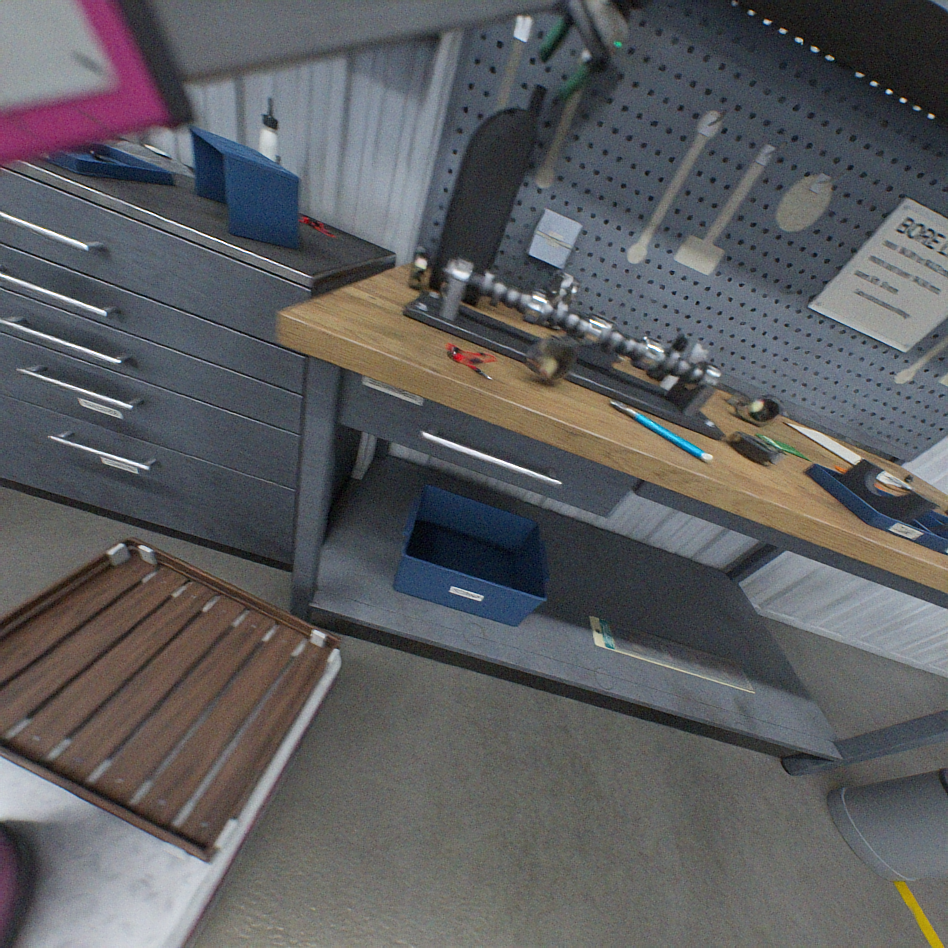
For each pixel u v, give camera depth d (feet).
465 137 2.703
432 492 3.646
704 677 3.616
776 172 2.629
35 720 1.723
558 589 3.864
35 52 0.426
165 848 1.482
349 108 2.796
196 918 1.536
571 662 3.229
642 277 3.118
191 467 2.790
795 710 3.701
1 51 0.408
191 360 2.229
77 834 1.547
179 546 3.469
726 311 3.203
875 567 1.954
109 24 0.459
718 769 3.608
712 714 3.320
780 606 5.756
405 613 3.041
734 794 3.470
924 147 2.542
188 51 0.545
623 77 2.434
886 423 3.644
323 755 2.650
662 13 2.254
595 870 2.679
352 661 3.211
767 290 3.073
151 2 0.473
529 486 1.858
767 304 3.135
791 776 3.826
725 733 3.952
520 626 3.336
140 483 2.968
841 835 3.522
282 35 0.624
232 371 2.248
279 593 3.452
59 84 0.451
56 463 2.935
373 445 4.658
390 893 2.253
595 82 2.462
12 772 1.613
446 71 2.615
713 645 4.021
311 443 1.848
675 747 3.630
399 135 2.860
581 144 2.655
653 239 2.949
